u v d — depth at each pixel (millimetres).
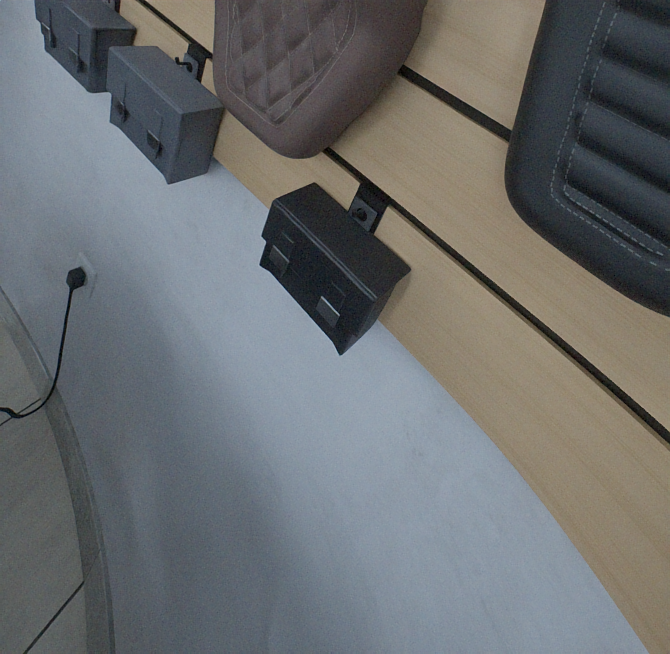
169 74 672
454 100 460
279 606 757
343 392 634
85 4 775
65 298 1195
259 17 484
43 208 1207
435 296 489
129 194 936
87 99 982
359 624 658
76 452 1175
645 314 371
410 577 598
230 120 663
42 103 1115
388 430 592
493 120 438
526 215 333
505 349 448
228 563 837
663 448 384
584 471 423
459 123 441
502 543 514
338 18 404
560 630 493
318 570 702
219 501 852
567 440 427
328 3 413
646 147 283
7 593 1107
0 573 1119
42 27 804
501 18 402
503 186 423
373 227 524
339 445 653
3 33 1156
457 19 426
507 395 455
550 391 428
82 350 1163
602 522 424
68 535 1150
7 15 1123
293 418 709
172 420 938
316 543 701
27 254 1300
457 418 524
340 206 543
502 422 463
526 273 423
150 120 649
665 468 387
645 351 376
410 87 468
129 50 692
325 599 695
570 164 305
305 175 585
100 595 1074
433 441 550
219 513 852
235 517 824
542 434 440
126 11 788
